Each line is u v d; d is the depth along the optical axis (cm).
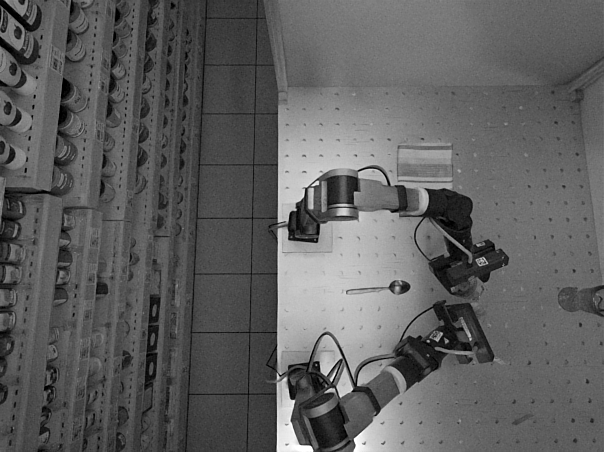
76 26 107.3
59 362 99.4
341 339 108.2
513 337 108.4
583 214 114.2
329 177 72.1
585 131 117.1
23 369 82.4
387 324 108.9
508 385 106.4
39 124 85.8
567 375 106.9
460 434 104.3
